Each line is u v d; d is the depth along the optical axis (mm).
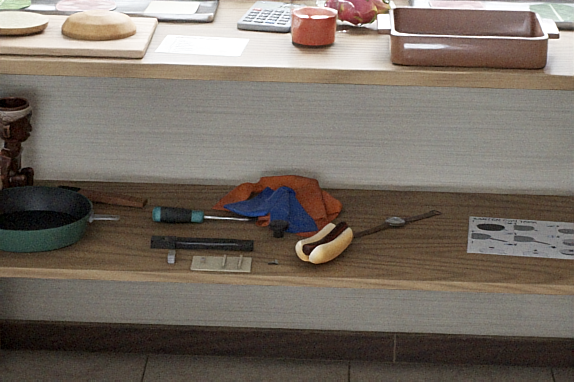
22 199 3301
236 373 3630
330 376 3625
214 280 3040
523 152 3518
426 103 3489
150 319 3685
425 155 3529
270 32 3027
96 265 3064
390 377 3625
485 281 3028
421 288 3030
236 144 3536
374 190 3463
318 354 3691
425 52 2825
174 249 3143
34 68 2835
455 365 3686
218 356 3703
